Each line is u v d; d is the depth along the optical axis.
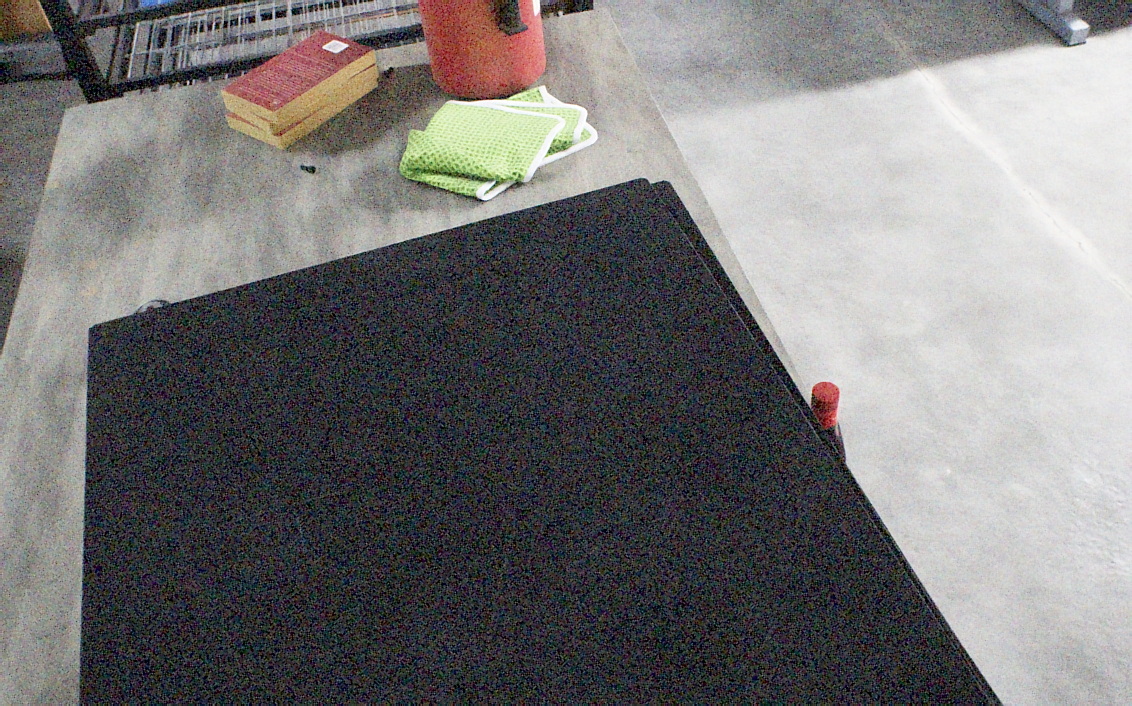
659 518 0.540
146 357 0.658
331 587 0.526
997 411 1.909
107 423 0.619
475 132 1.292
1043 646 1.578
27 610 0.868
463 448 0.585
